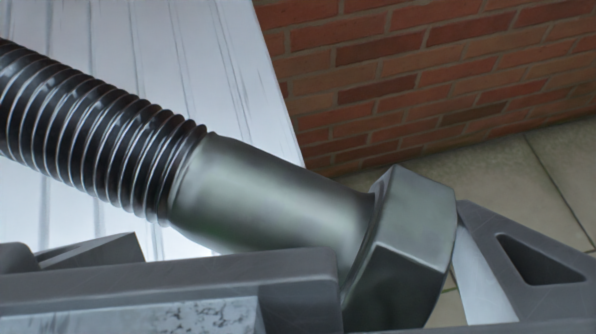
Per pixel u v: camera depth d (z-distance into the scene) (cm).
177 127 11.8
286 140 49.5
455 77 120.6
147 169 11.4
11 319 6.8
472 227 10.9
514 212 143.1
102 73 55.4
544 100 143.2
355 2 90.4
